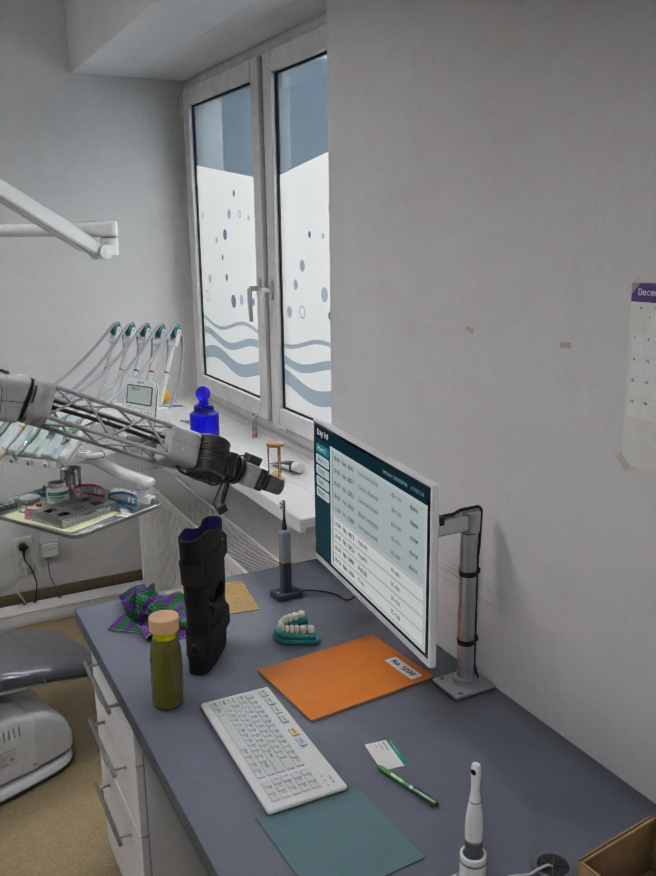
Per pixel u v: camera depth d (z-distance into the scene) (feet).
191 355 13.099
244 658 6.361
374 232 6.620
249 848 4.407
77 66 11.025
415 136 5.971
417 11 5.769
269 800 4.716
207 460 6.209
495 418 5.563
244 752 5.135
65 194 11.754
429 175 5.880
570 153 4.683
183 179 12.472
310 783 4.840
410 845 4.404
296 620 6.776
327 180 8.739
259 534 9.645
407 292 6.309
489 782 4.909
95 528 7.940
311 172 9.031
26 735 8.654
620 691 4.854
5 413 5.526
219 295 11.956
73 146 11.672
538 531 5.320
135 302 12.523
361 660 6.272
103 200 12.007
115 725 6.682
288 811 4.672
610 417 4.662
